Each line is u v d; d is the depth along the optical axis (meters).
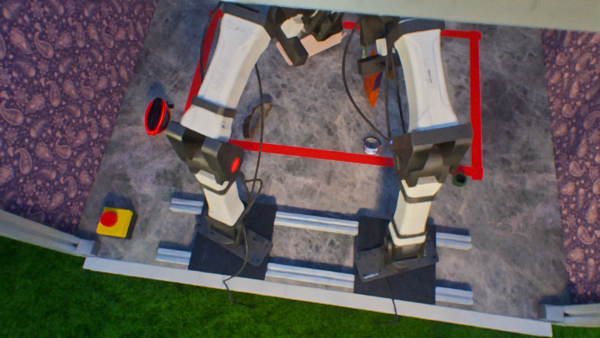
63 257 1.838
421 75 0.580
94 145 1.064
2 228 0.748
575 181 0.973
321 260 0.987
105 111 1.095
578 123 0.989
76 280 1.797
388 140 0.672
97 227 1.033
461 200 1.037
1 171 0.776
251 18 0.553
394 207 1.034
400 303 0.947
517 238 0.997
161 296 1.761
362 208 1.035
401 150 0.627
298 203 1.045
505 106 1.141
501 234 1.001
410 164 0.601
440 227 1.012
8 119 0.778
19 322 1.736
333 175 1.072
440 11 0.100
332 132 1.122
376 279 0.932
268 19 0.558
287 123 1.137
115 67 1.118
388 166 1.078
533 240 0.994
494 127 1.116
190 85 1.194
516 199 1.035
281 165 1.087
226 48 0.561
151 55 1.239
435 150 0.628
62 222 0.973
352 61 1.213
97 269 0.995
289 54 0.745
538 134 1.104
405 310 0.941
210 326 1.709
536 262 0.974
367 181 1.064
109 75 1.094
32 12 0.806
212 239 0.967
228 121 0.592
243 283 0.973
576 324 0.868
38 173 0.874
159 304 1.749
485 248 0.989
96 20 1.011
